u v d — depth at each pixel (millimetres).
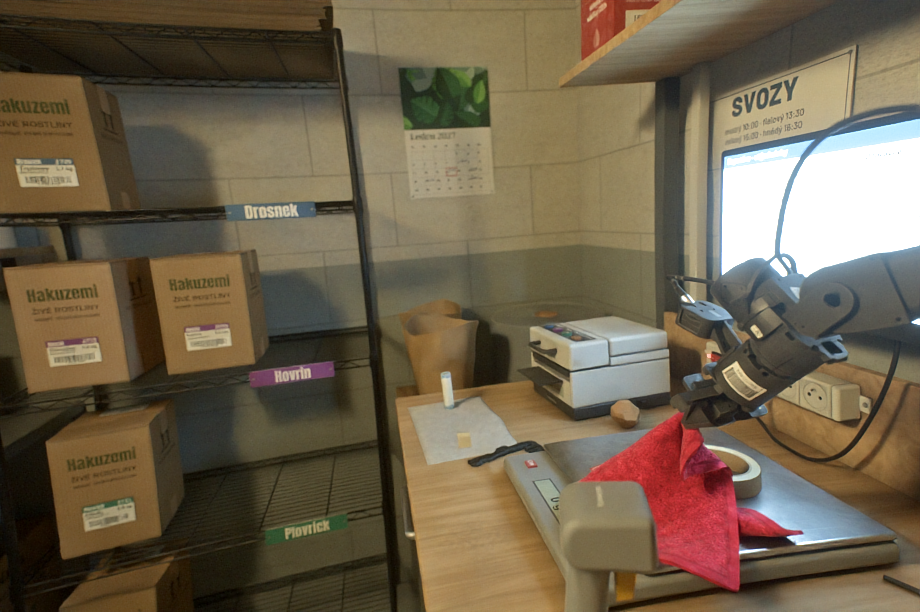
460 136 1811
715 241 1220
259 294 1547
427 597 635
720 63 1166
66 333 1332
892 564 664
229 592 1850
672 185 1291
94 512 1395
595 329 1172
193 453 1786
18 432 1467
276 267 1757
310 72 1604
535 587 637
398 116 1770
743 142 1104
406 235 1825
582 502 459
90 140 1294
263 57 1455
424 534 749
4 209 1275
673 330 1298
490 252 1892
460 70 1784
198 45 1334
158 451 1448
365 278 1371
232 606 1878
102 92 1378
